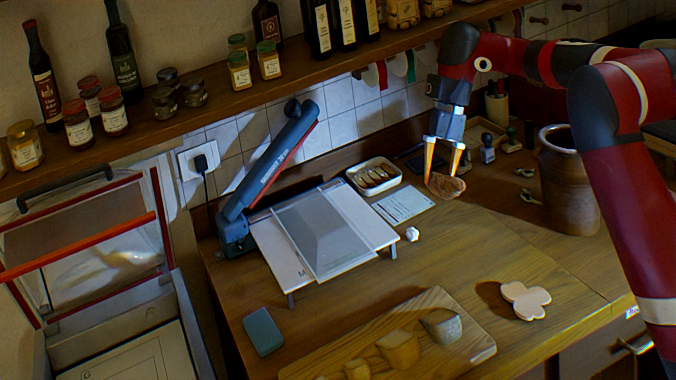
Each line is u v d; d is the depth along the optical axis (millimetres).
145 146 1155
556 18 1805
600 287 1099
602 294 1083
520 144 1557
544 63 1106
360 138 1645
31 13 1297
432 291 1160
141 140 1150
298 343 1137
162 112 1193
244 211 1549
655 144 1342
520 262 1200
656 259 739
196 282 1565
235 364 1370
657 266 737
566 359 1064
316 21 1282
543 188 1269
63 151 1172
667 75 827
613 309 1067
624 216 774
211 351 1623
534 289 1112
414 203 1455
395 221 1407
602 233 1223
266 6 1393
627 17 1907
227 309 1265
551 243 1229
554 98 1554
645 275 748
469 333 1051
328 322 1169
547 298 1086
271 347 1125
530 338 1032
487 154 1524
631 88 815
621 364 1325
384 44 1316
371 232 1306
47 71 1248
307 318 1191
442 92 1222
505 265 1202
